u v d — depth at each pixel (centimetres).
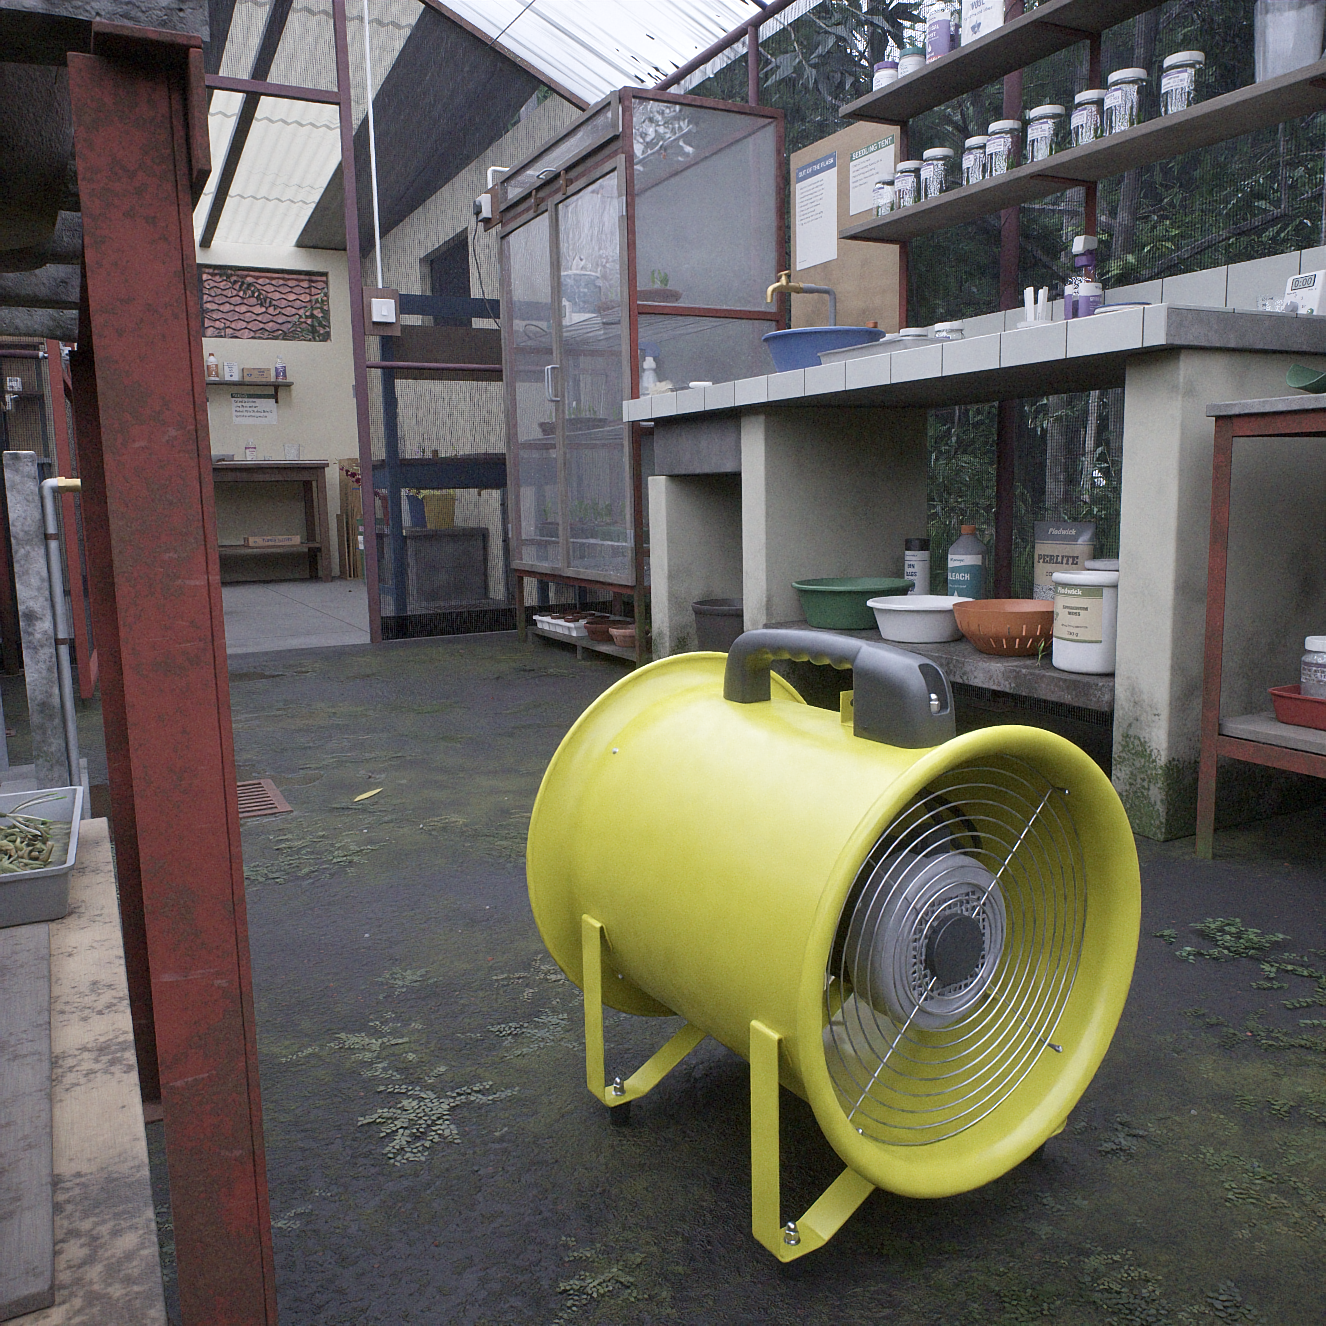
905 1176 82.2
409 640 468.1
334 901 168.3
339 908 165.4
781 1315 82.3
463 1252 89.9
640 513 350.0
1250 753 170.6
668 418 326.7
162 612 37.6
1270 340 182.2
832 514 295.8
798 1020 75.8
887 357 228.3
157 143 35.9
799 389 256.4
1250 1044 120.1
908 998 86.4
